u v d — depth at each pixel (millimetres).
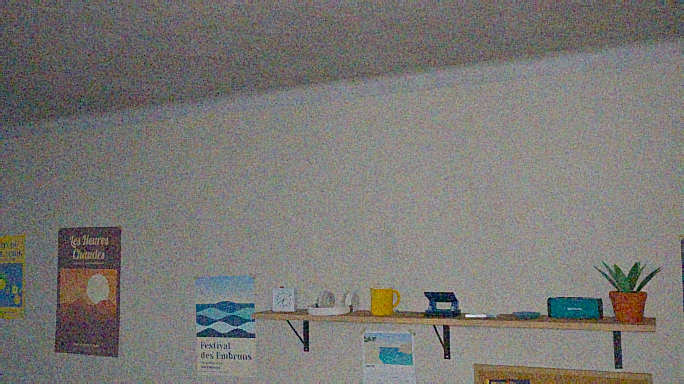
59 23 1946
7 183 3518
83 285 3252
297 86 2772
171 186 3071
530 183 2404
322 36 2116
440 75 2556
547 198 2376
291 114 2832
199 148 3019
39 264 3385
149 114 3143
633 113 2277
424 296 2540
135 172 3164
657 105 2248
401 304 2576
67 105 3060
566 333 2321
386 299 2435
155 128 3131
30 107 3088
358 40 2165
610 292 2135
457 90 2538
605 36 2173
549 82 2399
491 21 2003
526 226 2400
